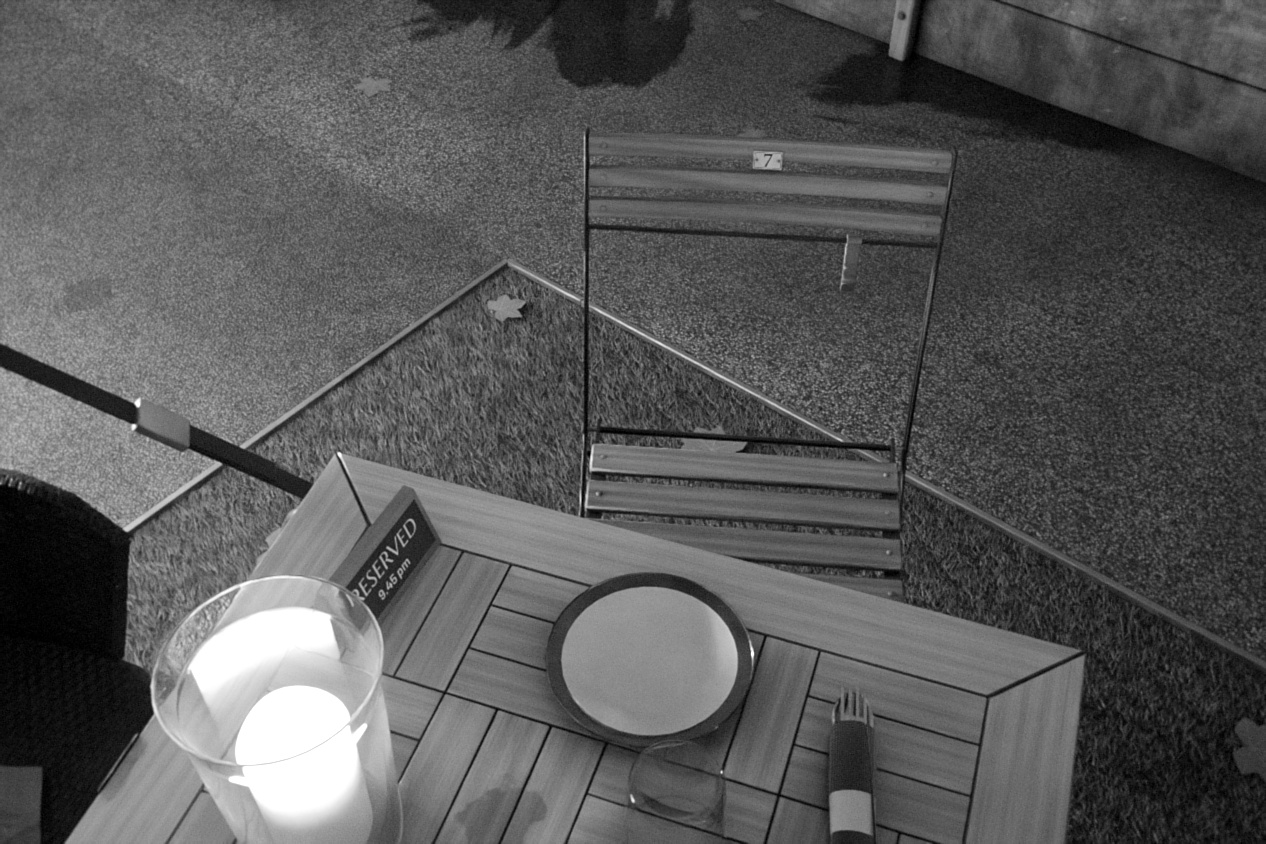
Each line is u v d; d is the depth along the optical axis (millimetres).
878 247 2651
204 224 2694
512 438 2275
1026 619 2004
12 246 2638
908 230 1430
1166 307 2521
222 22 3299
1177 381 2372
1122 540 2104
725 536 1496
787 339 2448
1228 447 2254
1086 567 2061
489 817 957
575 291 2546
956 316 2498
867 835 923
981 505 2156
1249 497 2172
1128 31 2820
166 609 1999
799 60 3181
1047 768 988
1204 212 2743
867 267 2604
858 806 936
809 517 1510
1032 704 1028
